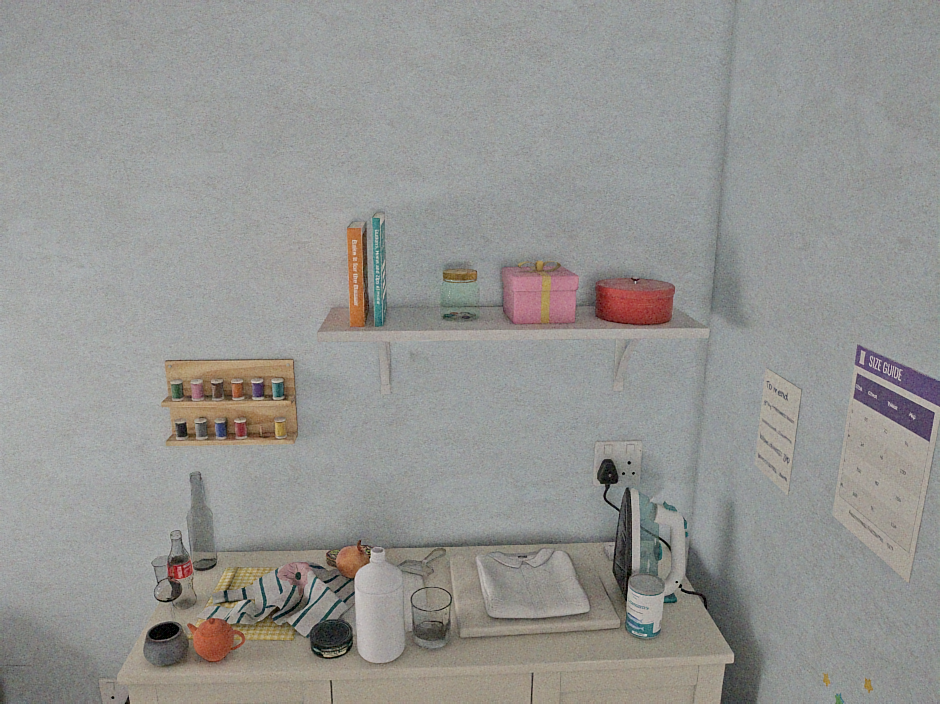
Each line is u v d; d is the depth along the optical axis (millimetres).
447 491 1836
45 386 1703
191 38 1533
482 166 1639
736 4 1576
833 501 1226
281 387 1690
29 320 1661
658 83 1617
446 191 1648
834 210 1213
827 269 1239
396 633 1410
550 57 1589
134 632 1883
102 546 1815
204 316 1685
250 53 1548
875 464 1106
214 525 1820
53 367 1692
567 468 1840
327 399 1755
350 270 1480
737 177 1594
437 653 1452
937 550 967
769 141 1441
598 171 1658
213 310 1683
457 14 1555
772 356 1444
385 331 1477
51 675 1901
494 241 1684
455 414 1785
